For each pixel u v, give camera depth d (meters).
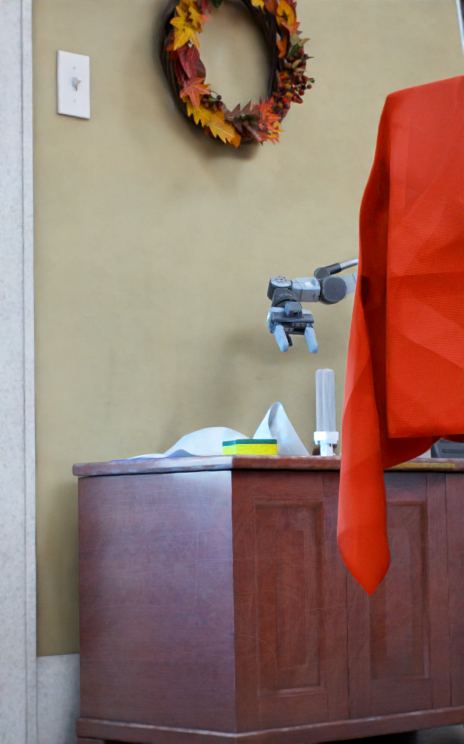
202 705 2.915
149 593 3.022
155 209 3.408
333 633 3.021
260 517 2.937
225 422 3.488
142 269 3.375
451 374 1.447
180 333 3.427
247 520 2.908
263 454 2.962
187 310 3.443
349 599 3.053
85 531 3.152
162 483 3.010
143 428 3.348
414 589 3.170
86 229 3.292
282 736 2.908
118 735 3.044
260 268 3.582
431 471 3.242
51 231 3.238
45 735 3.126
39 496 3.177
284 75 3.578
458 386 1.440
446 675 3.204
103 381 3.293
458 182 1.466
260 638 2.919
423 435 1.454
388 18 3.895
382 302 1.548
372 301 1.547
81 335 3.266
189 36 3.410
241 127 3.485
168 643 2.981
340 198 3.752
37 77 3.242
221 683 2.885
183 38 3.404
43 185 3.233
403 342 1.481
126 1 3.397
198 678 2.925
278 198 3.630
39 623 3.157
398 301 1.489
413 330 1.476
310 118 3.709
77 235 3.277
